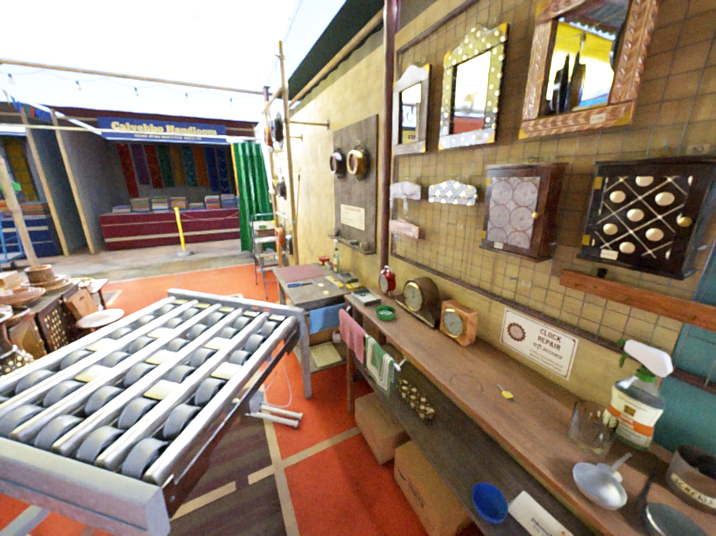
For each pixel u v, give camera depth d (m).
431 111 1.228
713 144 0.553
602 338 0.752
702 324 0.573
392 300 1.508
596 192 0.653
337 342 2.218
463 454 1.094
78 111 5.249
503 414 0.777
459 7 1.014
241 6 2.413
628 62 0.607
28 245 3.593
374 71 1.585
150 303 3.414
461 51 0.980
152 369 1.129
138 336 1.295
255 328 1.413
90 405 0.933
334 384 2.047
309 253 3.305
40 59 3.149
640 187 0.582
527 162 0.884
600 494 0.578
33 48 2.813
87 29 2.508
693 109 0.570
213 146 8.407
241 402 1.037
